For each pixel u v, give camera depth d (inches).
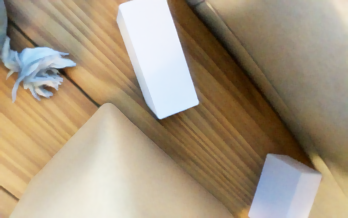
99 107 10.14
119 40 9.66
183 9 10.03
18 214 6.52
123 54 9.80
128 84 10.07
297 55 7.16
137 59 7.64
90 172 4.08
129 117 10.32
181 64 7.80
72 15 9.06
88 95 9.84
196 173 11.56
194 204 6.42
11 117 9.17
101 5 9.25
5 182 9.54
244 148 11.95
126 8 7.09
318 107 8.45
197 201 7.18
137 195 3.42
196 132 11.17
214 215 7.44
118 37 9.63
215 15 9.37
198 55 10.54
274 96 10.99
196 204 6.64
